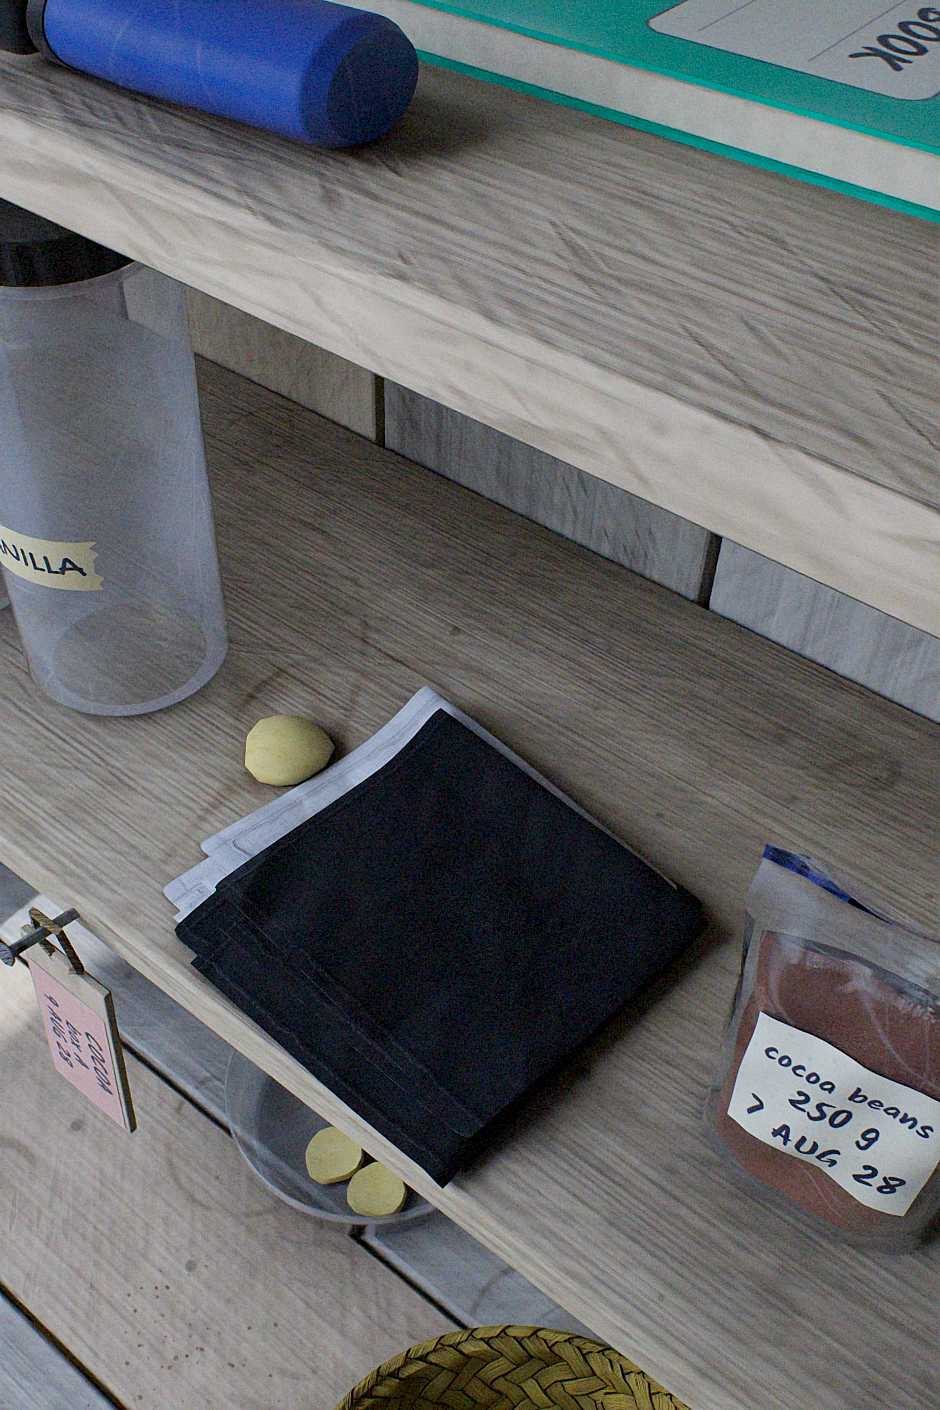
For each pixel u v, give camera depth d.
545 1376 0.719
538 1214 0.427
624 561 0.656
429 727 0.548
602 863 0.503
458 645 0.611
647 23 0.276
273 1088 0.881
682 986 0.487
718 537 0.621
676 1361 0.398
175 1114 0.866
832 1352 0.400
